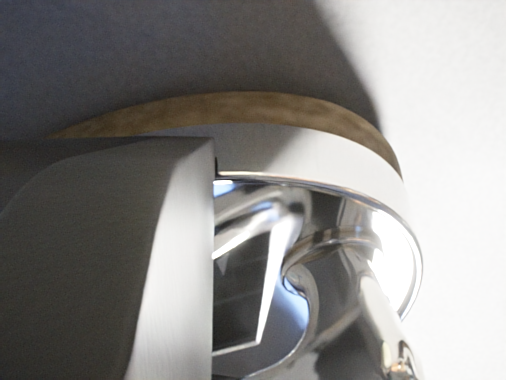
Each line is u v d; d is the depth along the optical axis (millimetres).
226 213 94
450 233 135
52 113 117
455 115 116
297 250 99
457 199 129
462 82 111
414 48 107
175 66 110
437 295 149
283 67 110
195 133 97
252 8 103
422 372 79
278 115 101
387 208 92
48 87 113
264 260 101
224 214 95
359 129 105
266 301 108
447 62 108
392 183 99
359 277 89
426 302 151
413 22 104
